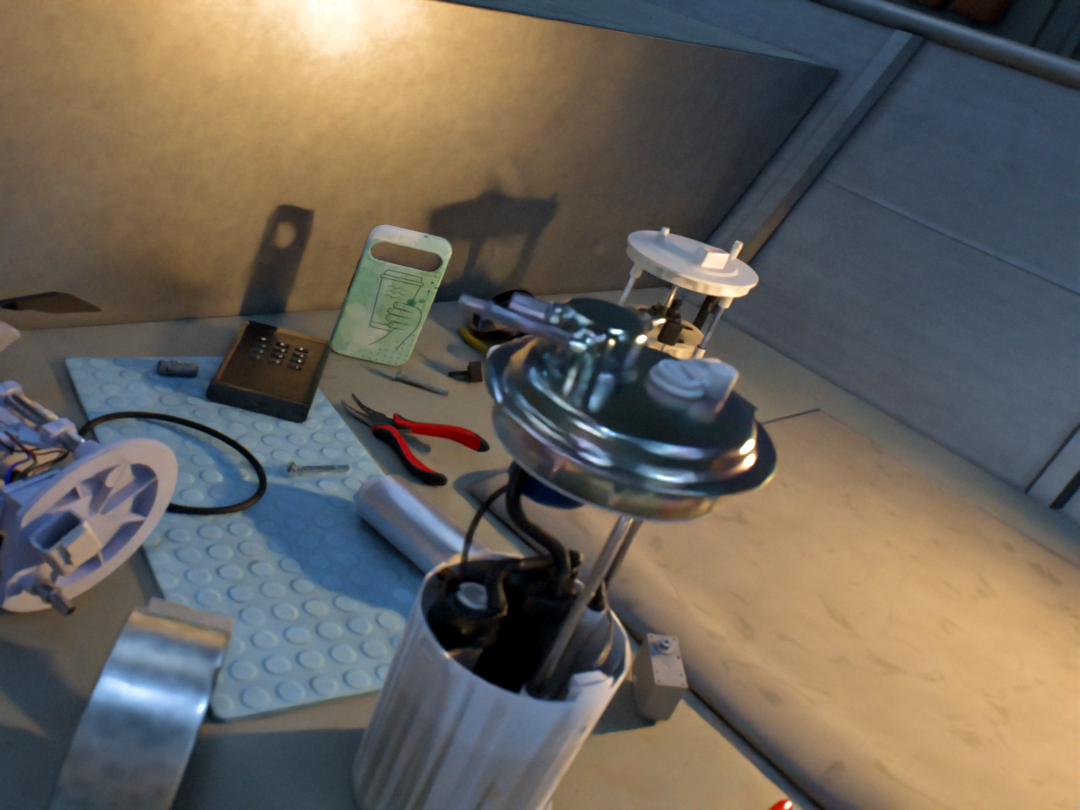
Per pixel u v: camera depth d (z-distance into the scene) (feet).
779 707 2.334
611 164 4.288
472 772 1.688
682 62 4.233
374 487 2.581
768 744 2.249
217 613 2.202
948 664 2.730
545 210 4.187
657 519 1.493
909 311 4.395
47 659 1.990
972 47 4.632
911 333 4.357
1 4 2.592
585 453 1.461
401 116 3.515
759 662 2.488
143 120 2.970
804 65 4.745
